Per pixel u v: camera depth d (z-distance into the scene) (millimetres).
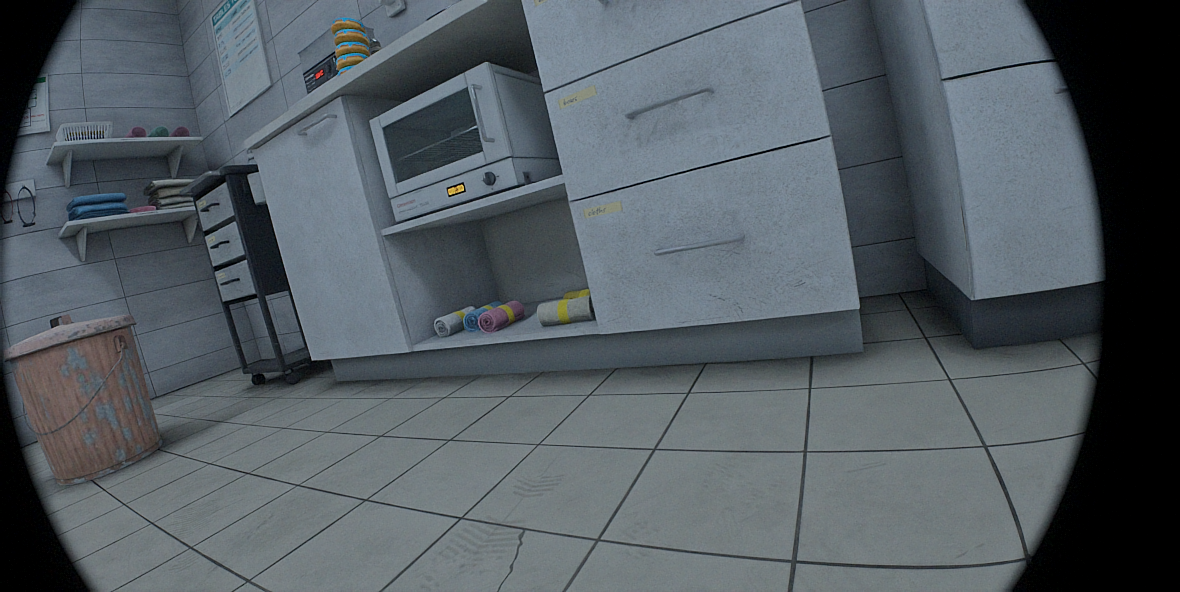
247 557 620
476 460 795
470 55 1227
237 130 2357
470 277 1612
